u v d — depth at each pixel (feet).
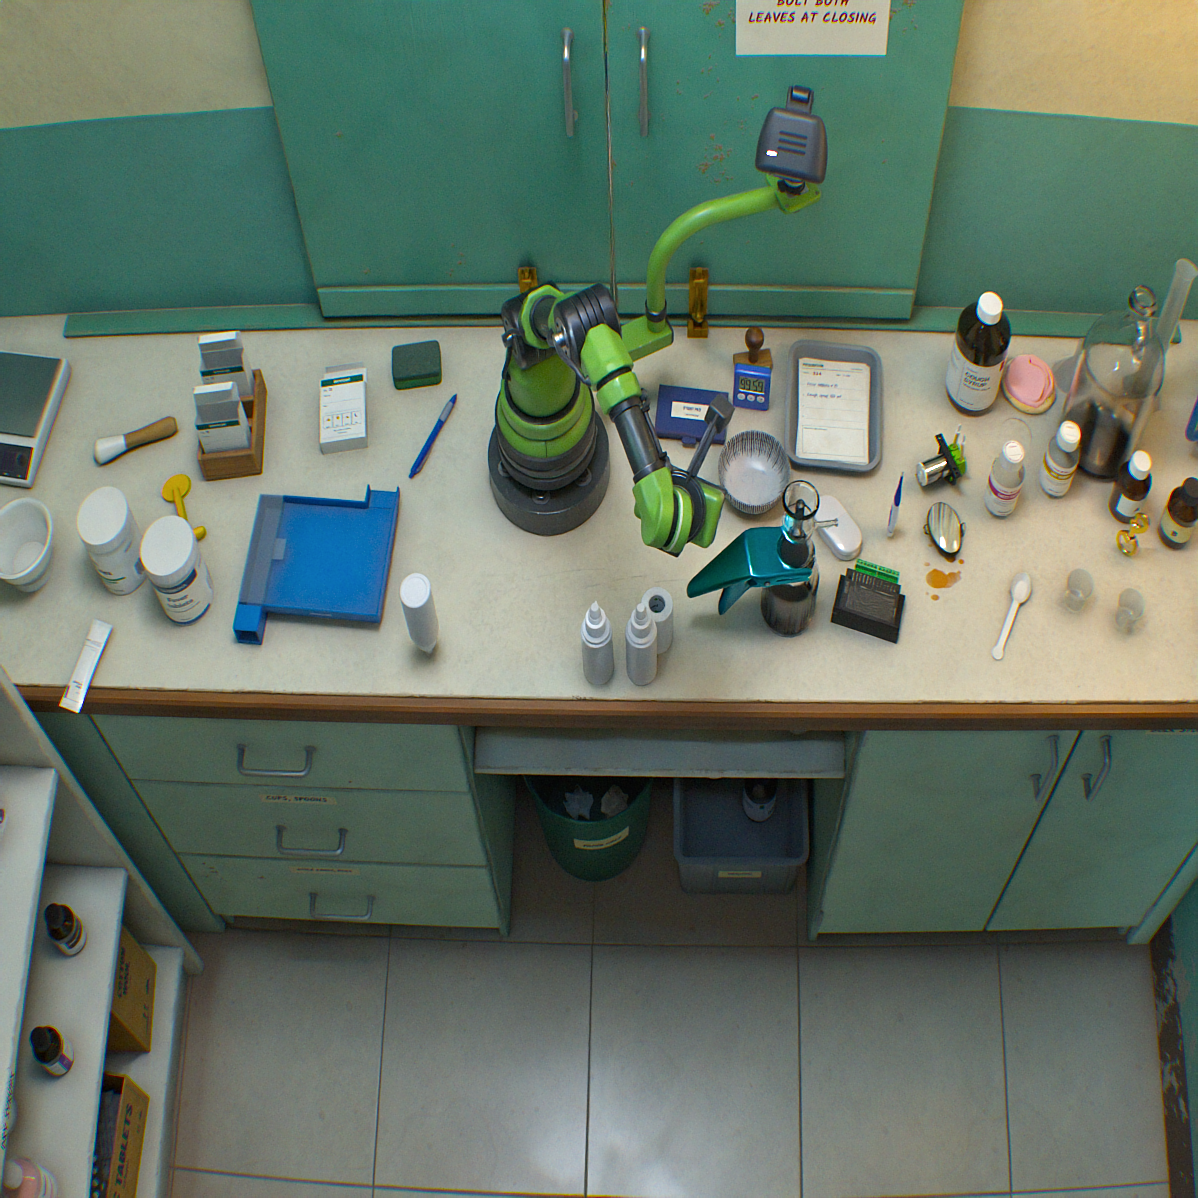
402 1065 8.658
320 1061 8.676
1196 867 7.838
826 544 6.640
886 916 8.394
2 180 6.630
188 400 7.101
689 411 6.911
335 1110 8.545
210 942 9.008
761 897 9.047
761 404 6.912
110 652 6.517
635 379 5.111
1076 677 6.317
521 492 6.621
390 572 6.647
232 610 6.590
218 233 6.944
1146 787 7.030
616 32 5.835
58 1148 6.931
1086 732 6.584
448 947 8.970
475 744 7.302
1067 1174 8.219
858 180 6.417
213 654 6.497
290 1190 8.339
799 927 8.955
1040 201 6.607
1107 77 5.999
